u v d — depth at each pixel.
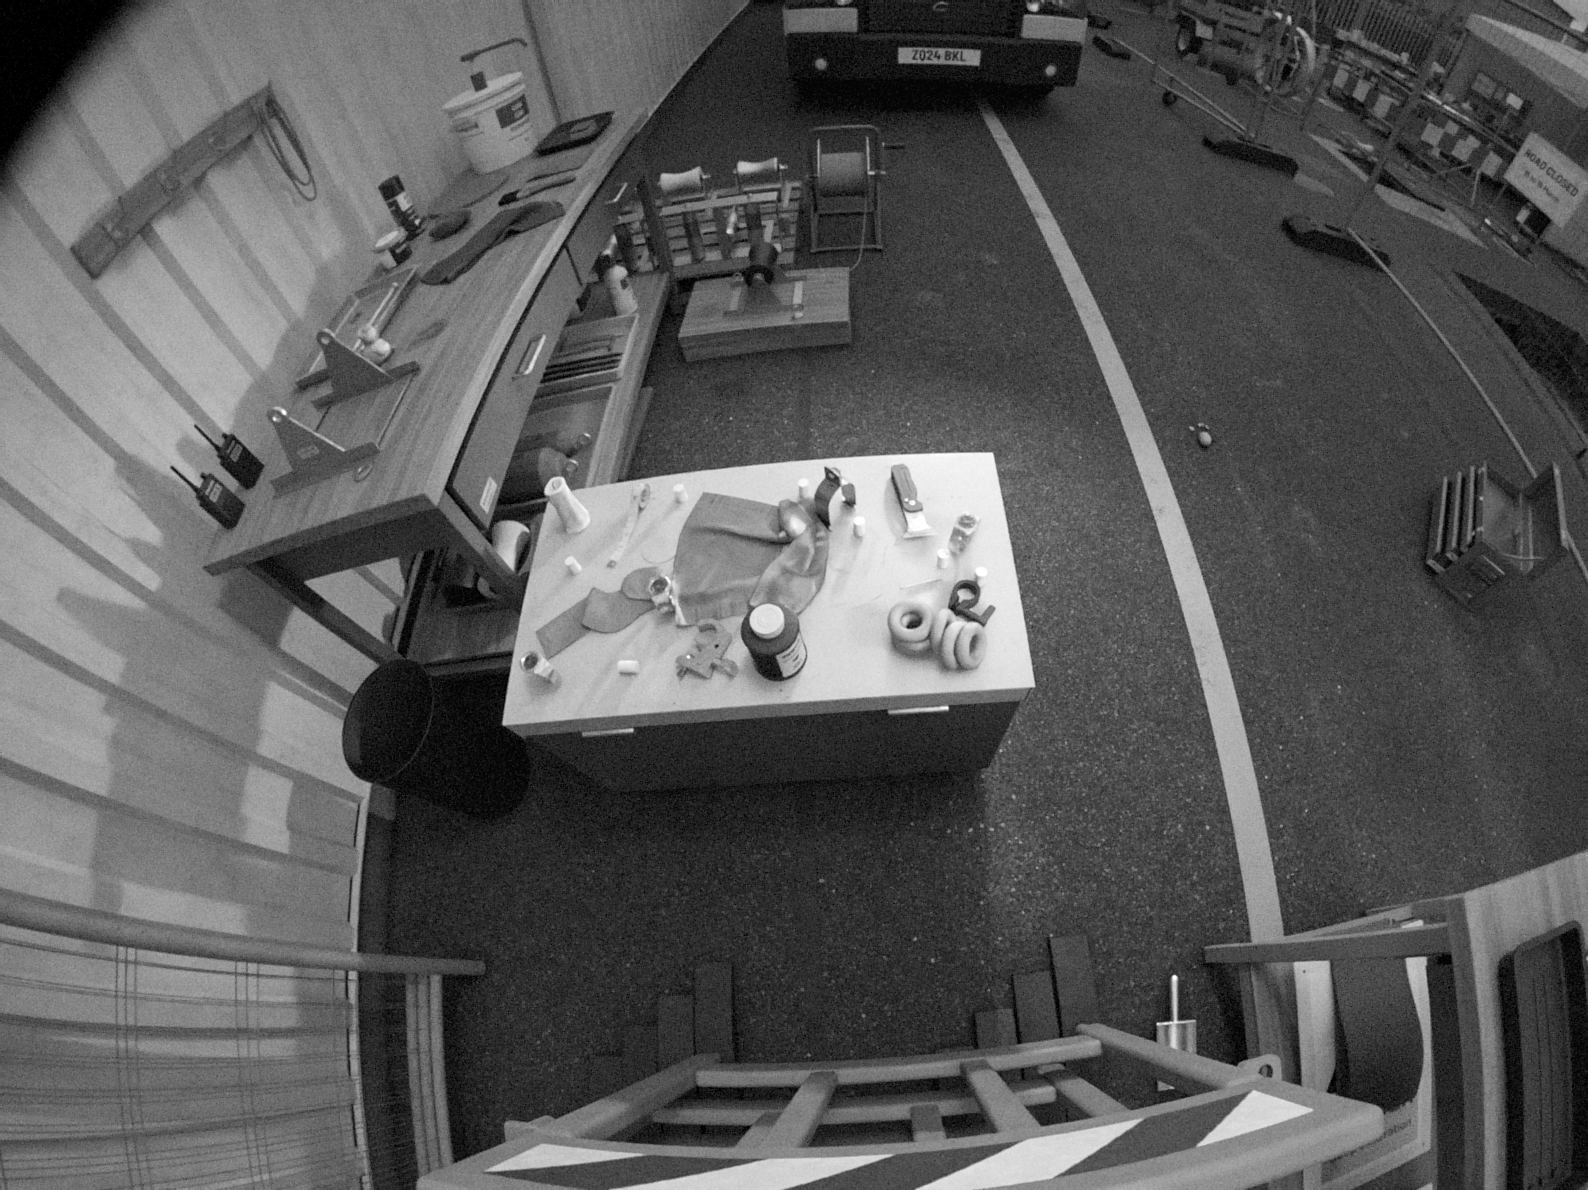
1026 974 1.376
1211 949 1.372
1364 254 2.655
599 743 1.091
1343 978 1.122
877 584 1.069
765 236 2.118
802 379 1.989
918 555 1.093
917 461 1.167
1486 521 1.682
